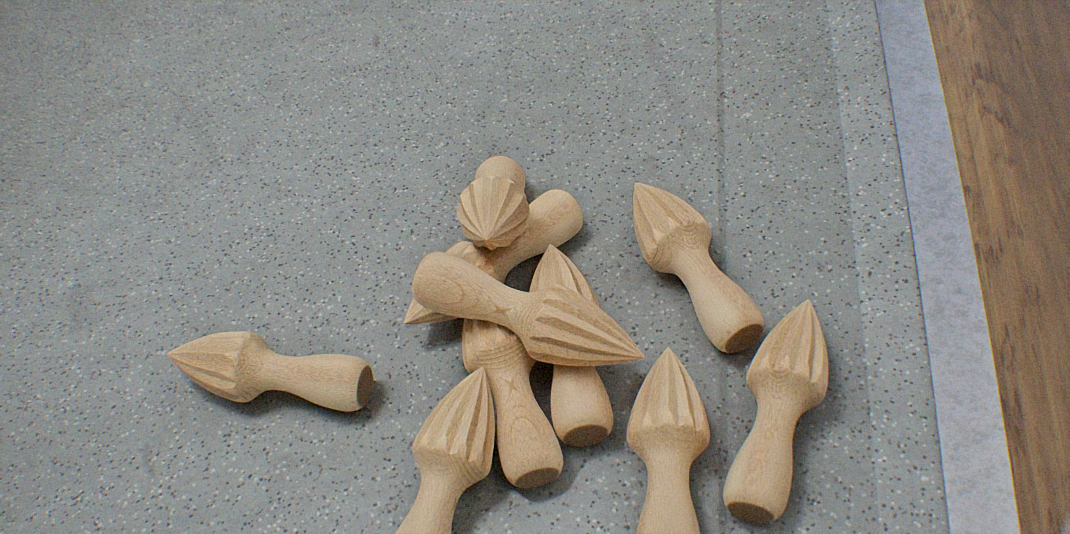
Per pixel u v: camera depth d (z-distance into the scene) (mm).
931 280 757
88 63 1087
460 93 959
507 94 948
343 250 867
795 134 866
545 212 807
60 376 835
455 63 985
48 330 868
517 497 709
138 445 782
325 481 740
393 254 856
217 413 789
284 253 876
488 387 718
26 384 836
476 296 712
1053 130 825
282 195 917
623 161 877
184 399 802
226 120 991
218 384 762
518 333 712
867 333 742
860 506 666
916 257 771
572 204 814
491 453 696
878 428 697
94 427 799
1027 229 772
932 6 933
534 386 760
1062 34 888
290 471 749
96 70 1077
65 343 856
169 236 910
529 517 699
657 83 927
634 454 715
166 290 873
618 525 686
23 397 828
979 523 643
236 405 791
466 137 924
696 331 766
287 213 903
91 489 765
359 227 880
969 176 811
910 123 851
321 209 900
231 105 1003
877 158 837
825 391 690
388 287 836
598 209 850
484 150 910
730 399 728
